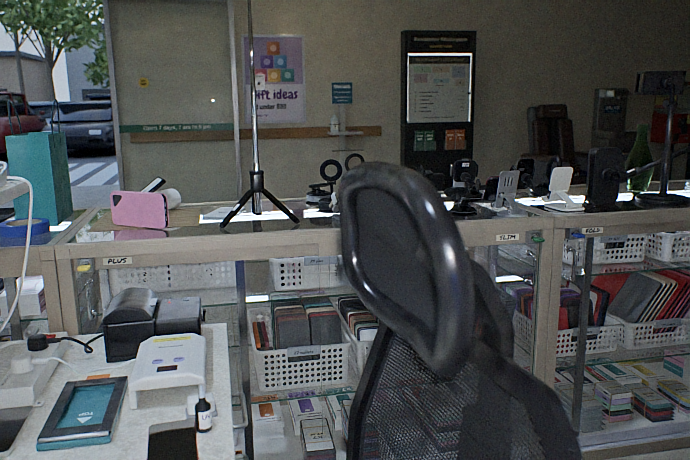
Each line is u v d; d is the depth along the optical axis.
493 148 6.941
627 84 7.123
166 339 1.159
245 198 1.505
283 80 6.300
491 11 6.613
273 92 6.303
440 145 6.590
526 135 6.992
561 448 0.518
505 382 0.620
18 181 1.236
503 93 6.832
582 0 6.800
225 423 0.965
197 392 1.070
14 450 0.897
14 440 0.908
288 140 6.447
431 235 0.504
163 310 1.251
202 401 0.933
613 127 7.083
